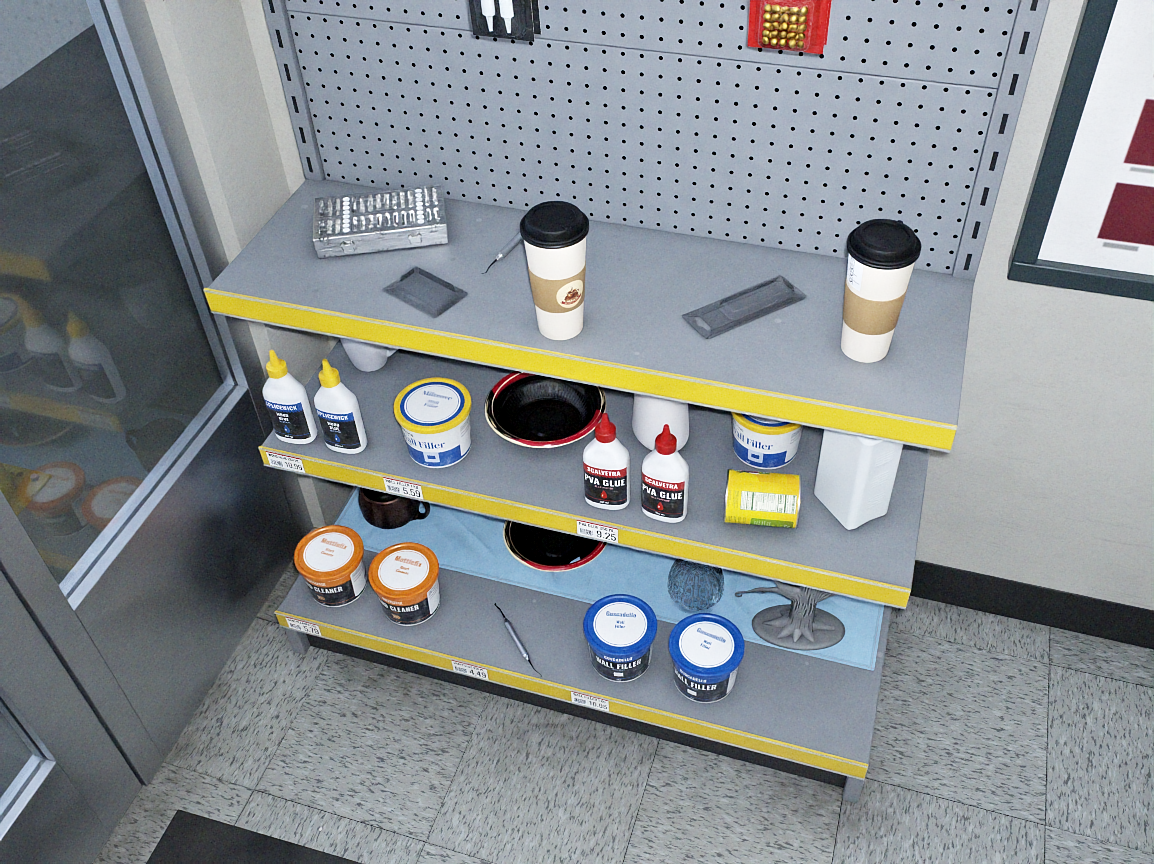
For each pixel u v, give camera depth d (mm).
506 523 1938
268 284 1509
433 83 1522
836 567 1514
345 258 1546
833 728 1680
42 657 1505
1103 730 1816
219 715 1895
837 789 1758
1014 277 1460
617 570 1910
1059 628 1958
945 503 1841
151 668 1750
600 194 1562
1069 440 1672
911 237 1246
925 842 1692
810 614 1764
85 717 1620
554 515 1604
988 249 1494
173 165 1565
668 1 1338
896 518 1572
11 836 1515
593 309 1445
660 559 1924
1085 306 1508
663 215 1554
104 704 1651
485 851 1706
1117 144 1313
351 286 1499
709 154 1465
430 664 1827
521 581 1901
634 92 1436
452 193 1644
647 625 1718
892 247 1234
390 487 1680
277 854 1710
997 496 1795
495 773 1799
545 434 1714
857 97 1347
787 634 1789
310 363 1992
